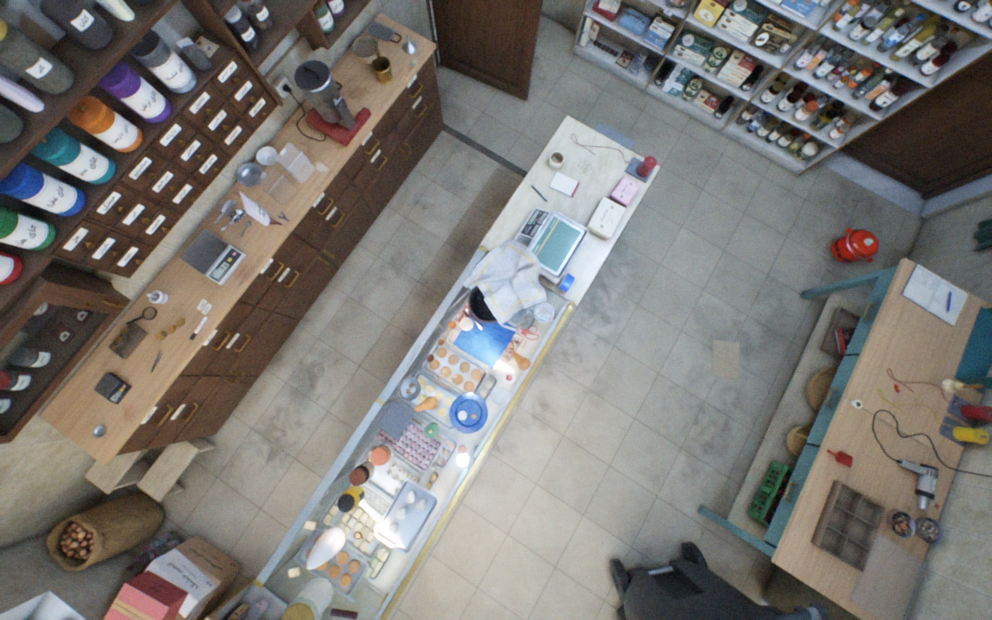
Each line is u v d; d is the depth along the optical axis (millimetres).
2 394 1540
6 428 1665
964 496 2014
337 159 2292
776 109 2967
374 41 2430
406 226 3168
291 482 2769
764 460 2649
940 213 3152
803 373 2771
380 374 2930
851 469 2095
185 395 2233
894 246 3213
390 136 2612
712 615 1967
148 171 1611
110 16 1333
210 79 1632
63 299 1538
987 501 1923
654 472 2828
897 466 2102
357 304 3033
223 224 2199
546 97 3432
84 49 1305
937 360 2222
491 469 2811
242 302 2217
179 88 1581
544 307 2048
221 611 2283
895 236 3231
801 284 3133
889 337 2243
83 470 2438
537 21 2654
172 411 2195
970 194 2941
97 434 1960
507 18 2745
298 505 2740
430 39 3155
